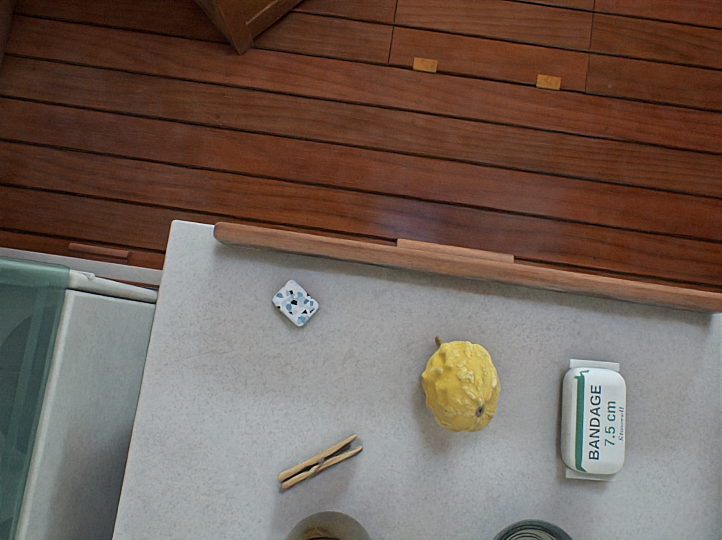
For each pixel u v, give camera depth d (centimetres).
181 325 51.8
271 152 143.7
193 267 52.4
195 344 51.6
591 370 48.3
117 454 68.2
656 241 141.2
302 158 143.5
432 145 144.0
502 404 51.0
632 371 51.4
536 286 49.8
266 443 50.6
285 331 51.7
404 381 51.2
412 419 50.8
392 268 52.4
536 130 144.6
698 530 49.8
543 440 50.6
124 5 148.2
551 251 140.9
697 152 144.5
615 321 51.9
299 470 49.3
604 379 47.8
